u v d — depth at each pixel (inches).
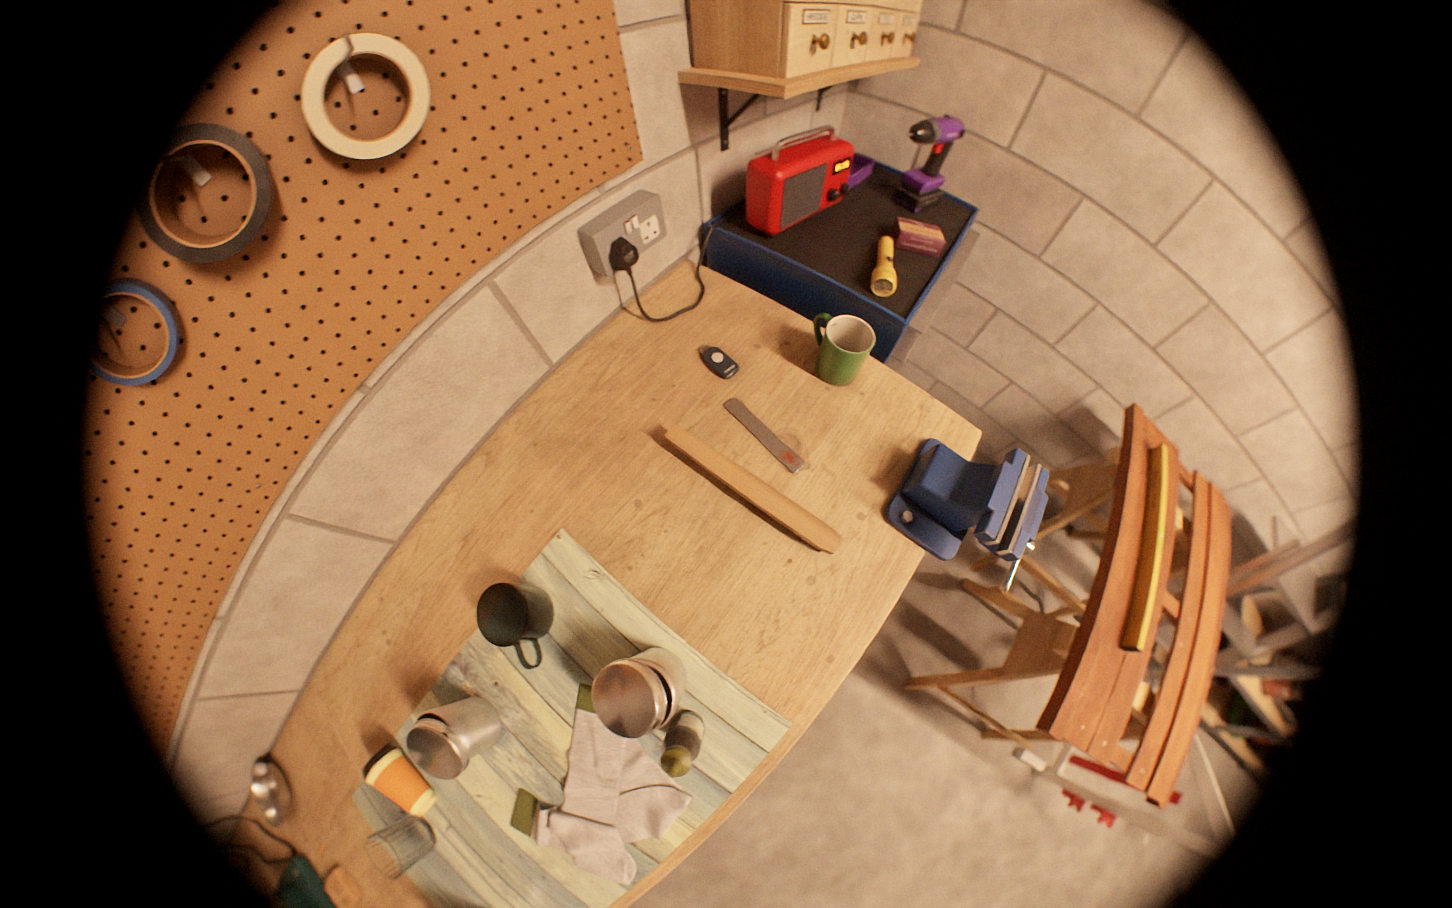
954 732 40.73
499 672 16.68
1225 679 23.91
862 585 18.05
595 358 24.31
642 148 17.64
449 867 11.36
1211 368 18.87
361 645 16.87
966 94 20.51
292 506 11.78
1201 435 23.25
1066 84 13.97
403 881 10.28
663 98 15.85
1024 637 29.06
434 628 17.57
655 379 23.37
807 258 24.23
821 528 17.78
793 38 11.39
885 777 39.20
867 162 28.14
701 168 22.39
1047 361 36.15
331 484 13.58
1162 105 9.45
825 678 16.35
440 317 14.90
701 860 35.41
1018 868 28.67
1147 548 20.90
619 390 23.18
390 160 8.02
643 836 13.13
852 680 45.37
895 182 29.20
